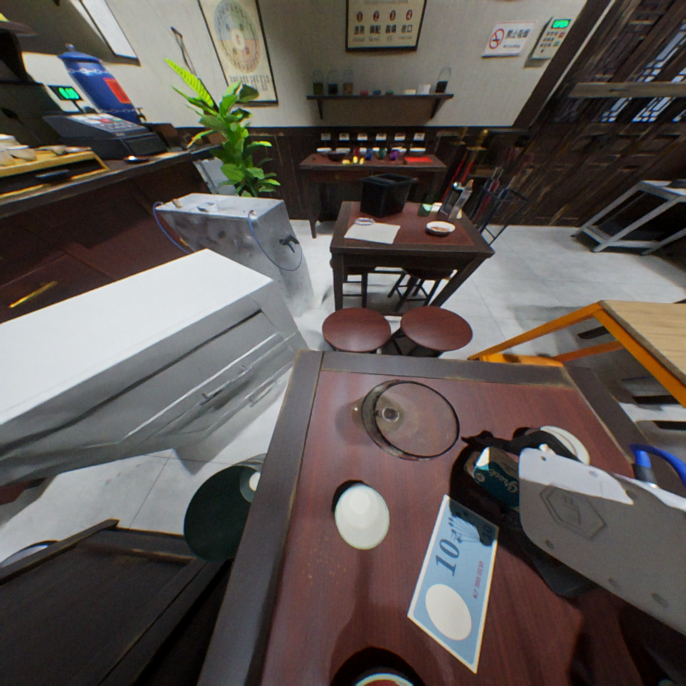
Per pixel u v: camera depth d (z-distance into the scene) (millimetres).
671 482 267
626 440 300
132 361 385
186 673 339
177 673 338
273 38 1277
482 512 249
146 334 407
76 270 776
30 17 923
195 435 785
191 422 708
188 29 1270
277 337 755
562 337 1240
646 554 126
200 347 502
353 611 201
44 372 351
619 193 1937
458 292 1538
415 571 218
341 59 1332
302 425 317
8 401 317
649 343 453
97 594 459
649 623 196
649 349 452
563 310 1399
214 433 893
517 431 310
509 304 1444
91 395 369
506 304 1444
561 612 200
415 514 248
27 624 390
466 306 1433
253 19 1212
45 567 516
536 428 284
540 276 1670
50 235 701
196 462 821
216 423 856
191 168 1240
